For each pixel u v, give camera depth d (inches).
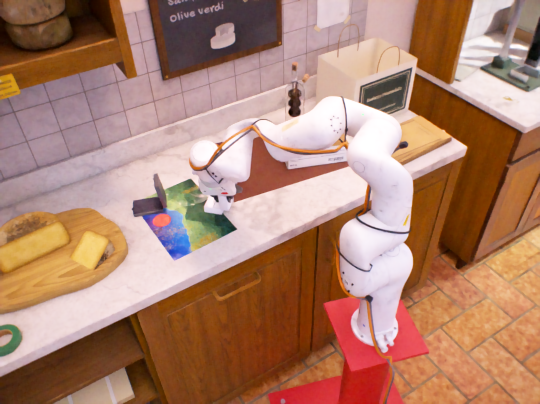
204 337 60.67
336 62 73.00
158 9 57.36
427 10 78.29
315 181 63.27
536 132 74.52
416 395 78.29
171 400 65.05
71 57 46.43
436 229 77.70
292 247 59.45
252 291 60.42
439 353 83.58
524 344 84.29
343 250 42.58
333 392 78.56
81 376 55.79
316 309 71.85
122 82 60.78
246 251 54.95
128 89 61.74
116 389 63.75
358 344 51.22
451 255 99.56
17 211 60.88
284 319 68.63
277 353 73.43
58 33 46.68
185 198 61.64
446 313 89.42
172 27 59.50
